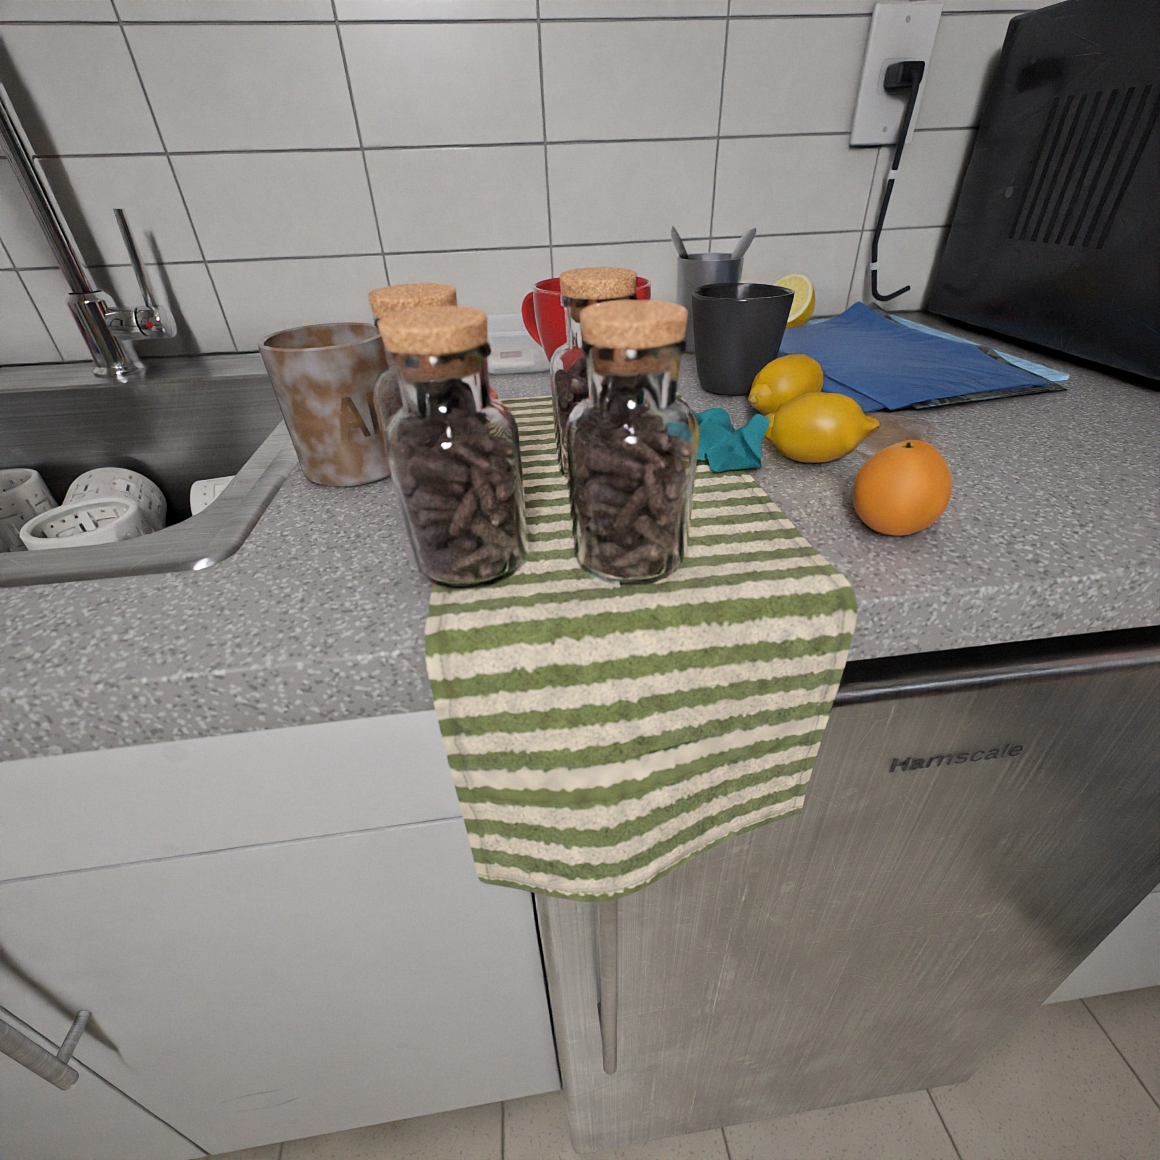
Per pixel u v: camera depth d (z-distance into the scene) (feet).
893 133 2.282
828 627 0.939
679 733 0.965
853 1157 2.597
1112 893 1.717
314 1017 1.776
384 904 1.488
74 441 2.185
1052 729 1.217
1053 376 1.830
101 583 1.058
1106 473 1.297
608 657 0.899
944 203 2.478
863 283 2.614
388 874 1.419
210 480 2.056
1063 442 1.444
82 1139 2.039
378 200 2.214
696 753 0.992
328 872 1.382
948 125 2.325
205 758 1.127
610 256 2.421
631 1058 1.956
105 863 1.258
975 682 1.109
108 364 2.154
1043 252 1.973
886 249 2.548
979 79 2.256
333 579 1.046
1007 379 1.718
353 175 2.163
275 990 1.655
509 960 1.742
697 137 2.240
